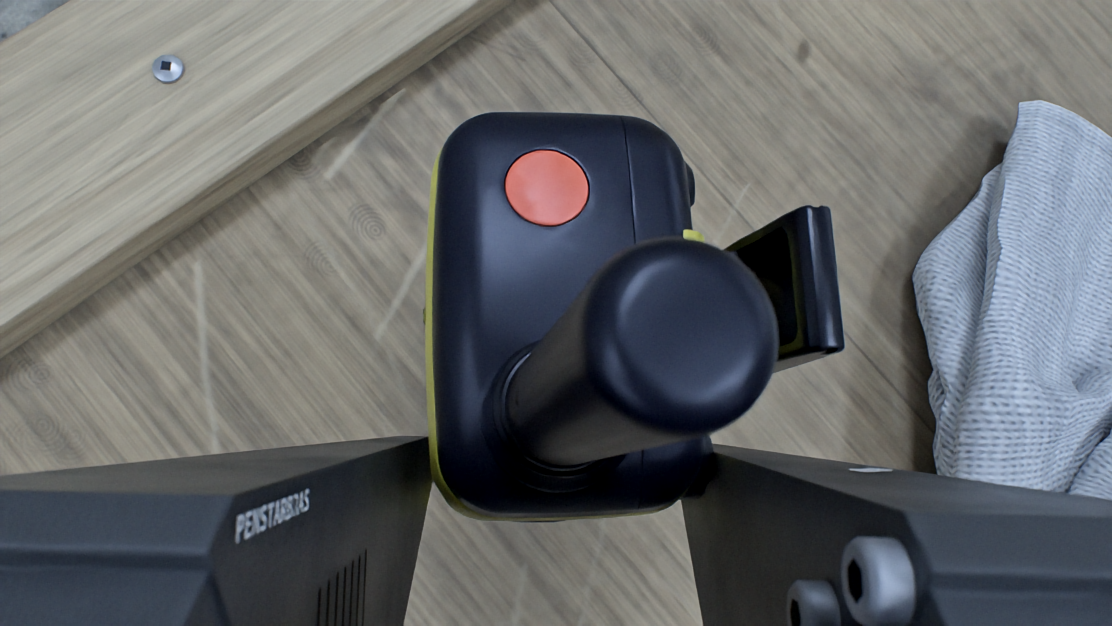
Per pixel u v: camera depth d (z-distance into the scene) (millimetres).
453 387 101
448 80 257
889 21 283
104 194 217
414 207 246
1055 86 286
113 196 217
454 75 257
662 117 264
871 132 273
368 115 251
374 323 237
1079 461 227
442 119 253
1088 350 252
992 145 278
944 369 234
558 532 232
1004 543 52
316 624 75
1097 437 231
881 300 260
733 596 103
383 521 105
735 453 114
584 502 102
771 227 106
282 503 64
